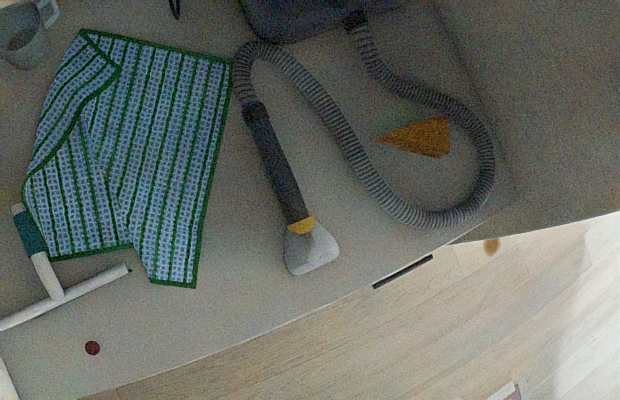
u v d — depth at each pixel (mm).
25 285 765
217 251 797
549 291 1672
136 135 835
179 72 866
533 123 760
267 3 823
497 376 1578
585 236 1736
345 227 817
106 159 807
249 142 845
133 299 771
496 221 943
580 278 1687
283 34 834
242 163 835
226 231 806
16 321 726
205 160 831
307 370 1579
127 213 783
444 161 854
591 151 632
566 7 607
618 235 1741
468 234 1064
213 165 829
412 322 1633
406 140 816
